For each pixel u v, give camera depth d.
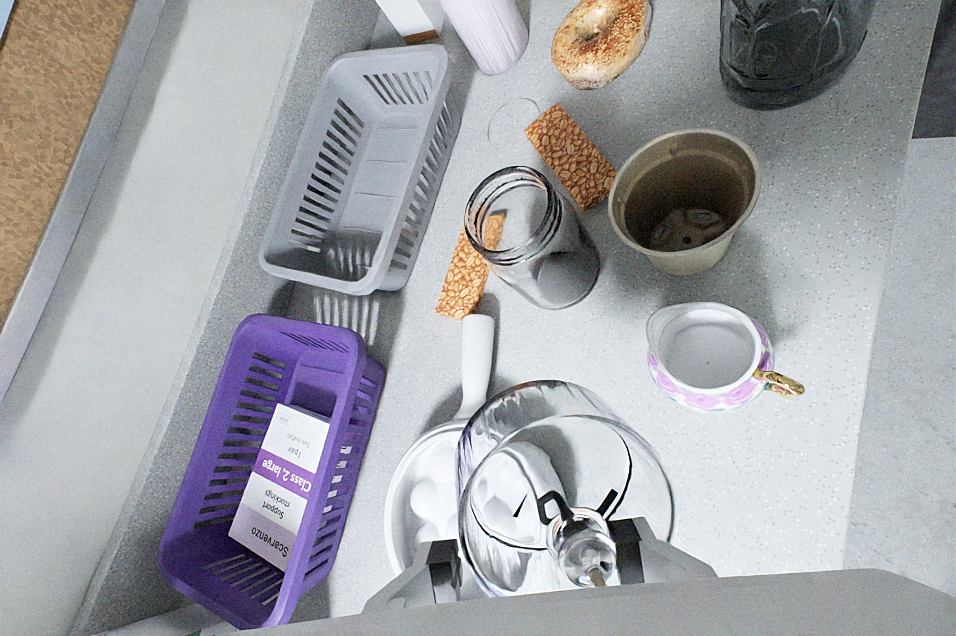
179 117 0.480
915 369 1.034
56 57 0.394
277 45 0.556
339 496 0.453
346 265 0.564
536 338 0.431
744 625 0.113
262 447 0.510
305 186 0.546
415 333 0.495
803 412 0.330
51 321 0.422
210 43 0.496
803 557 0.312
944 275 1.053
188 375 0.505
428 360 0.479
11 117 0.378
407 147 0.566
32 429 0.425
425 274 0.509
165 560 0.469
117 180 0.445
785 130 0.380
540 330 0.431
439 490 0.417
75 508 0.461
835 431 0.320
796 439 0.328
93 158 0.416
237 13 0.514
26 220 0.392
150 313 0.484
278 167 0.555
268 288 0.567
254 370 0.568
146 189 0.465
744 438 0.341
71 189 0.407
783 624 0.112
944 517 0.965
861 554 1.001
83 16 0.405
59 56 0.396
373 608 0.150
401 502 0.428
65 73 0.400
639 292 0.399
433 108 0.460
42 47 0.387
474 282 0.460
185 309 0.511
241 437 0.517
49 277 0.403
